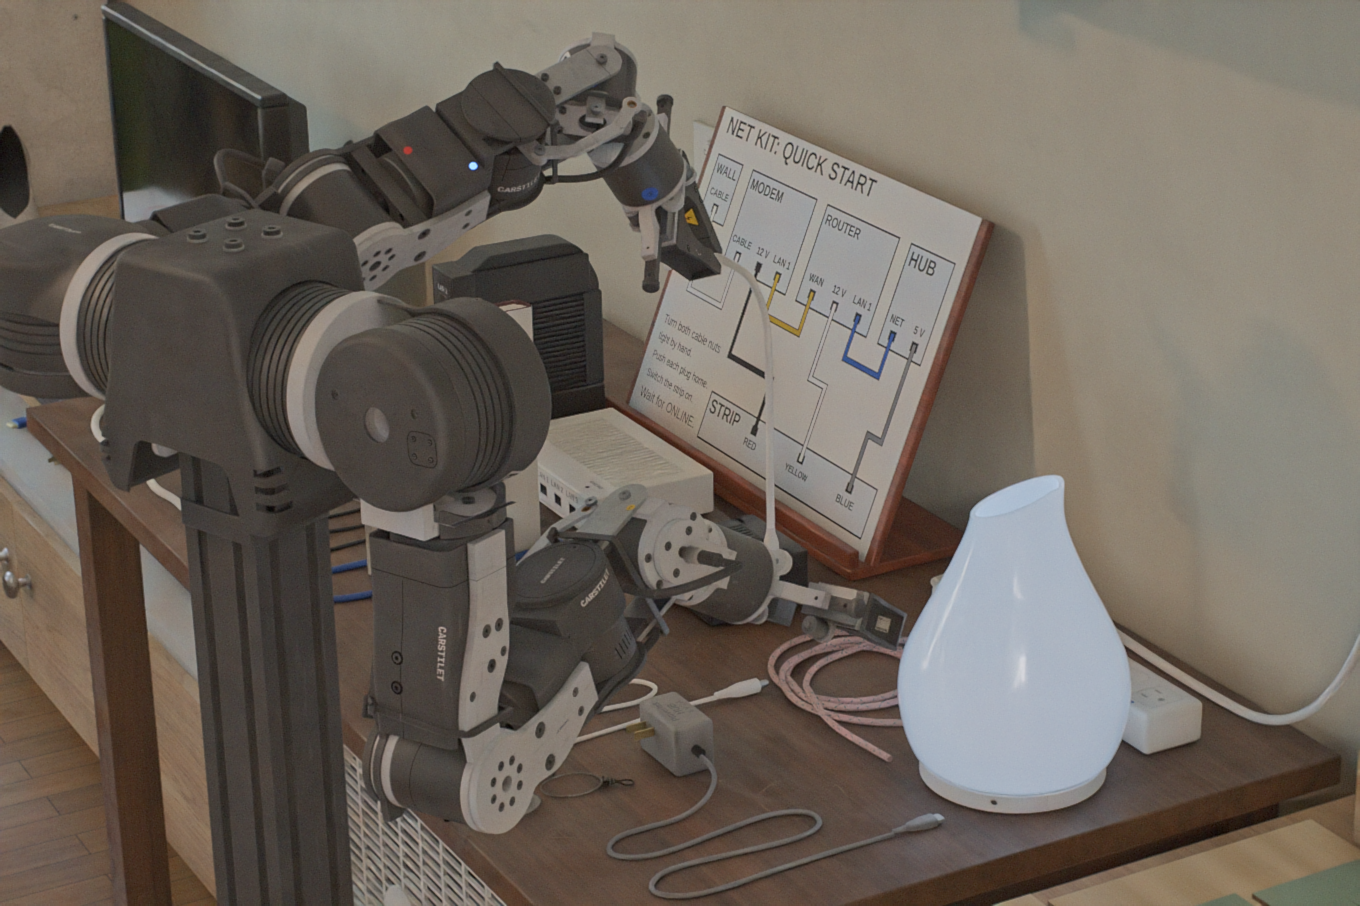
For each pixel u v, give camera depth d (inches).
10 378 72.64
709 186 111.13
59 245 71.72
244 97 135.80
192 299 67.19
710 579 72.32
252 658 71.23
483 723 67.46
